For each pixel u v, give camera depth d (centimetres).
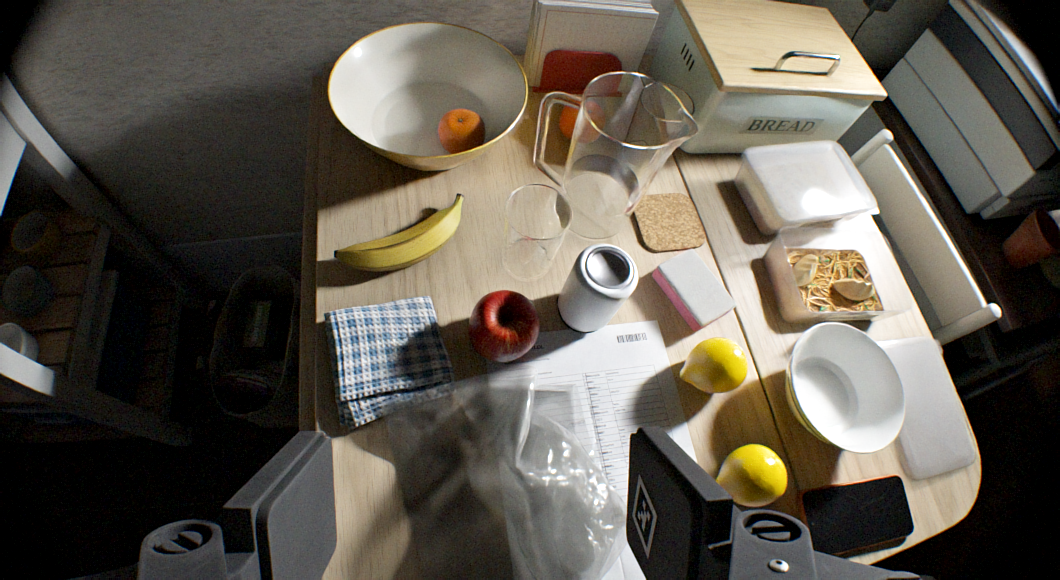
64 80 63.9
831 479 51.1
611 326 56.6
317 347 51.5
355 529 43.9
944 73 73.9
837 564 7.1
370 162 63.6
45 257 79.6
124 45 62.3
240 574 6.9
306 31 68.0
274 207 103.3
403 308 52.3
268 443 113.7
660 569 9.5
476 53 66.9
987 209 72.3
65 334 74.3
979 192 71.6
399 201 61.3
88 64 63.1
